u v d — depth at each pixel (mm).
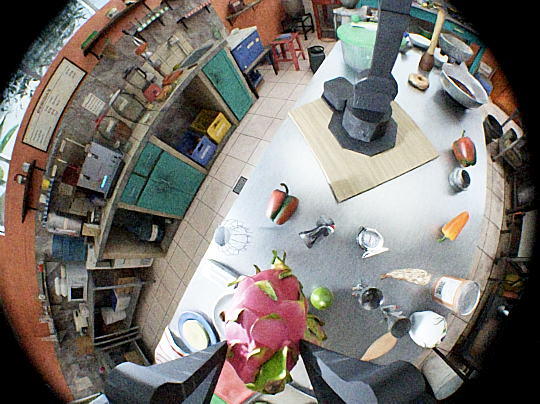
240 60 1300
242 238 444
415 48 309
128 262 1514
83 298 997
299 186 413
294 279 133
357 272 309
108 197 957
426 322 153
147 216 1896
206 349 63
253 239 430
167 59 1089
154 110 1018
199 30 1097
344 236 341
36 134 423
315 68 1418
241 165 1625
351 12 332
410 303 233
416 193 284
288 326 83
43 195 611
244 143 1684
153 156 1126
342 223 349
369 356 226
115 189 977
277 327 79
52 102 441
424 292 224
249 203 461
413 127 297
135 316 1875
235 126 1770
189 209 1787
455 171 217
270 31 1753
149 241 1756
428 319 154
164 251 1754
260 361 61
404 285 253
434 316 149
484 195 171
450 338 437
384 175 317
